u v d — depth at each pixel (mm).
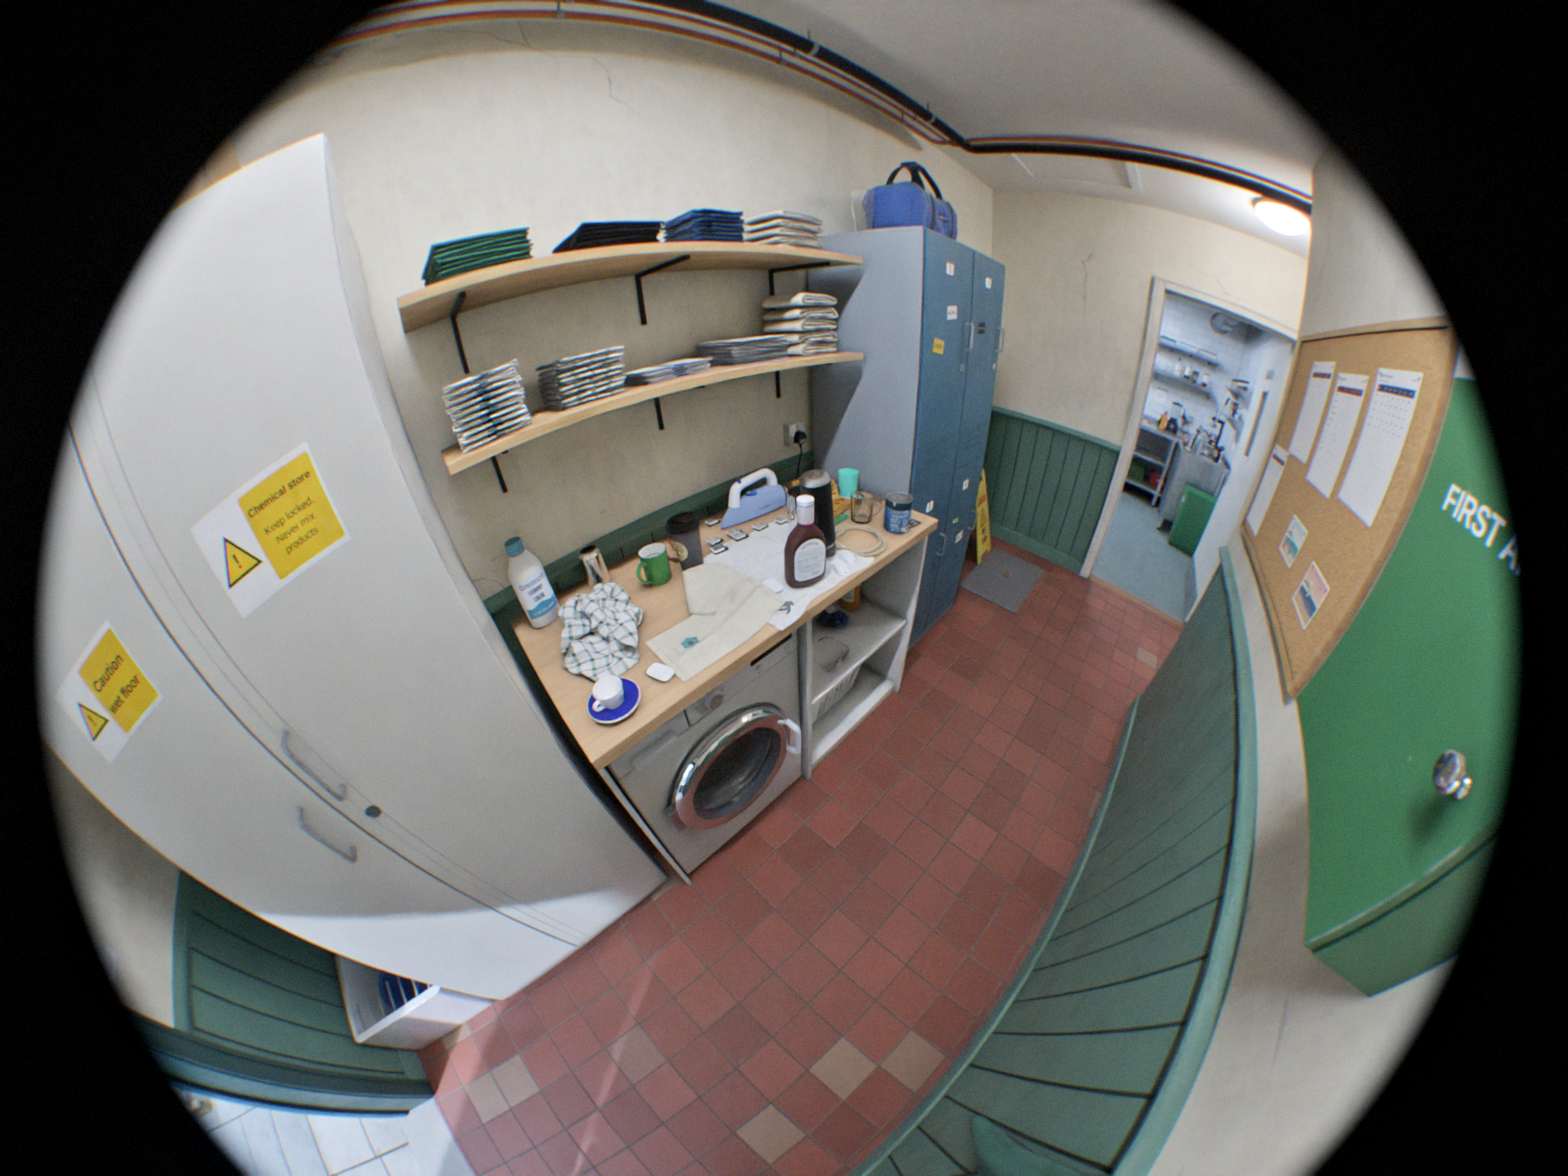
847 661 1532
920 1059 871
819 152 868
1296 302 604
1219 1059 165
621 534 1219
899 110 736
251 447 197
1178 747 911
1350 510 283
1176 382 2987
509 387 611
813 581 1081
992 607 2397
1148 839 798
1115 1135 204
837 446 1517
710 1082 859
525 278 530
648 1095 813
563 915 997
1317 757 204
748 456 1441
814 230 864
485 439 642
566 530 1094
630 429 1082
